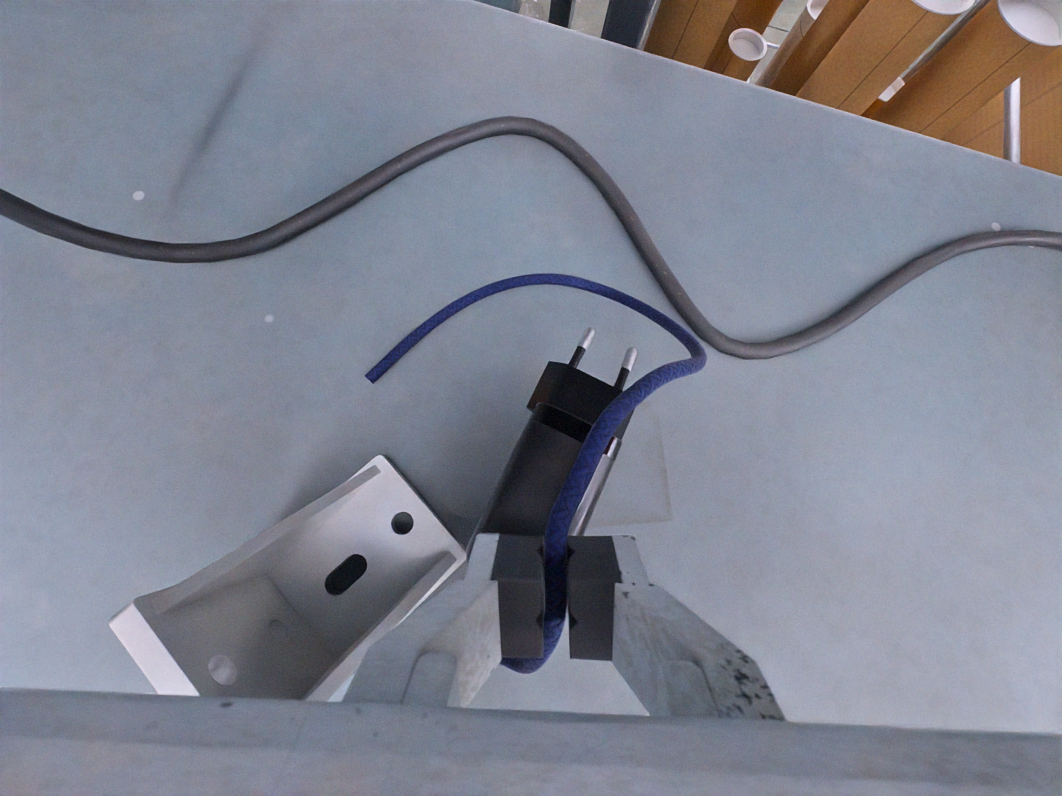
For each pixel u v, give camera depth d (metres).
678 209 0.202
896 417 0.187
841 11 0.549
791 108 0.221
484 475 0.168
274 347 0.174
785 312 0.195
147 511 0.157
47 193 0.181
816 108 0.222
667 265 0.188
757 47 0.650
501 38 0.217
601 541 0.090
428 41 0.213
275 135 0.195
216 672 0.108
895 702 0.161
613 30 0.317
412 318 0.181
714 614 0.163
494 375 0.178
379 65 0.208
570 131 0.208
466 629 0.073
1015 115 0.532
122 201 0.183
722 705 0.054
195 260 0.165
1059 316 0.205
